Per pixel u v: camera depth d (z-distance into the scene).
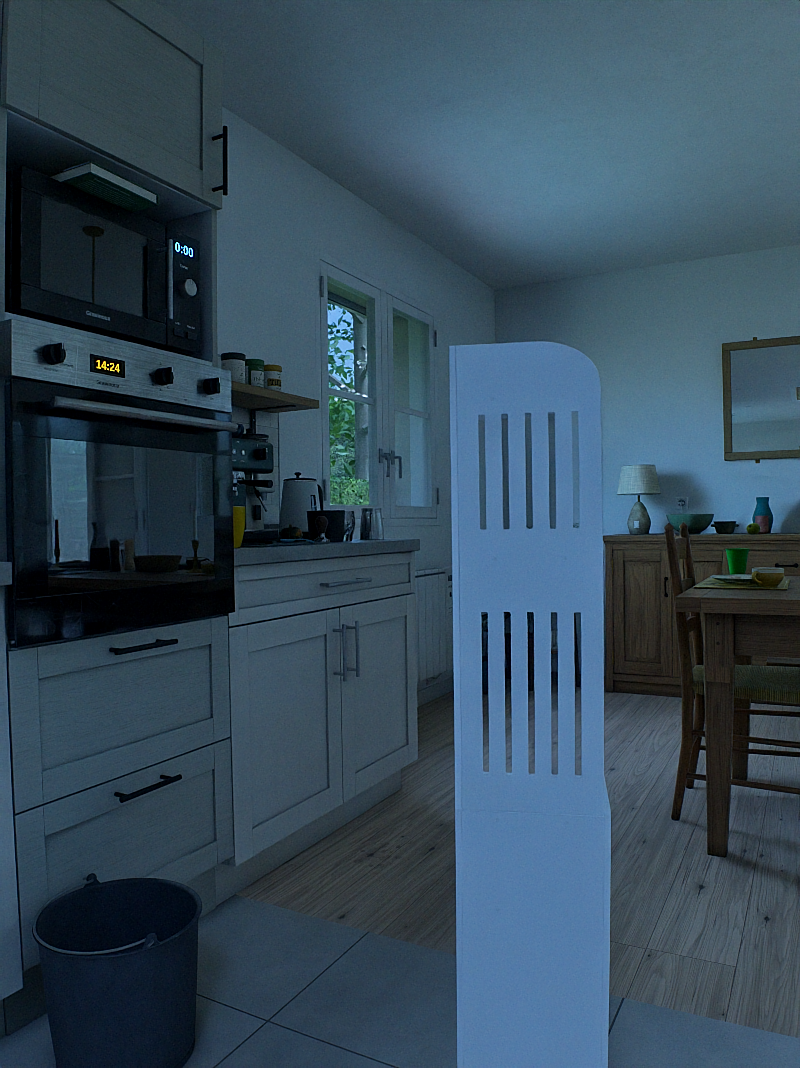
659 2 2.205
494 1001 1.026
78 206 1.532
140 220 1.678
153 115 1.686
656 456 4.654
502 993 1.024
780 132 2.979
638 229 4.045
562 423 0.997
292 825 2.114
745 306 4.394
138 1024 1.260
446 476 4.440
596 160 3.248
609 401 4.783
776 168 3.301
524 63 2.531
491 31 2.355
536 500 1.006
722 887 1.986
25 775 1.395
